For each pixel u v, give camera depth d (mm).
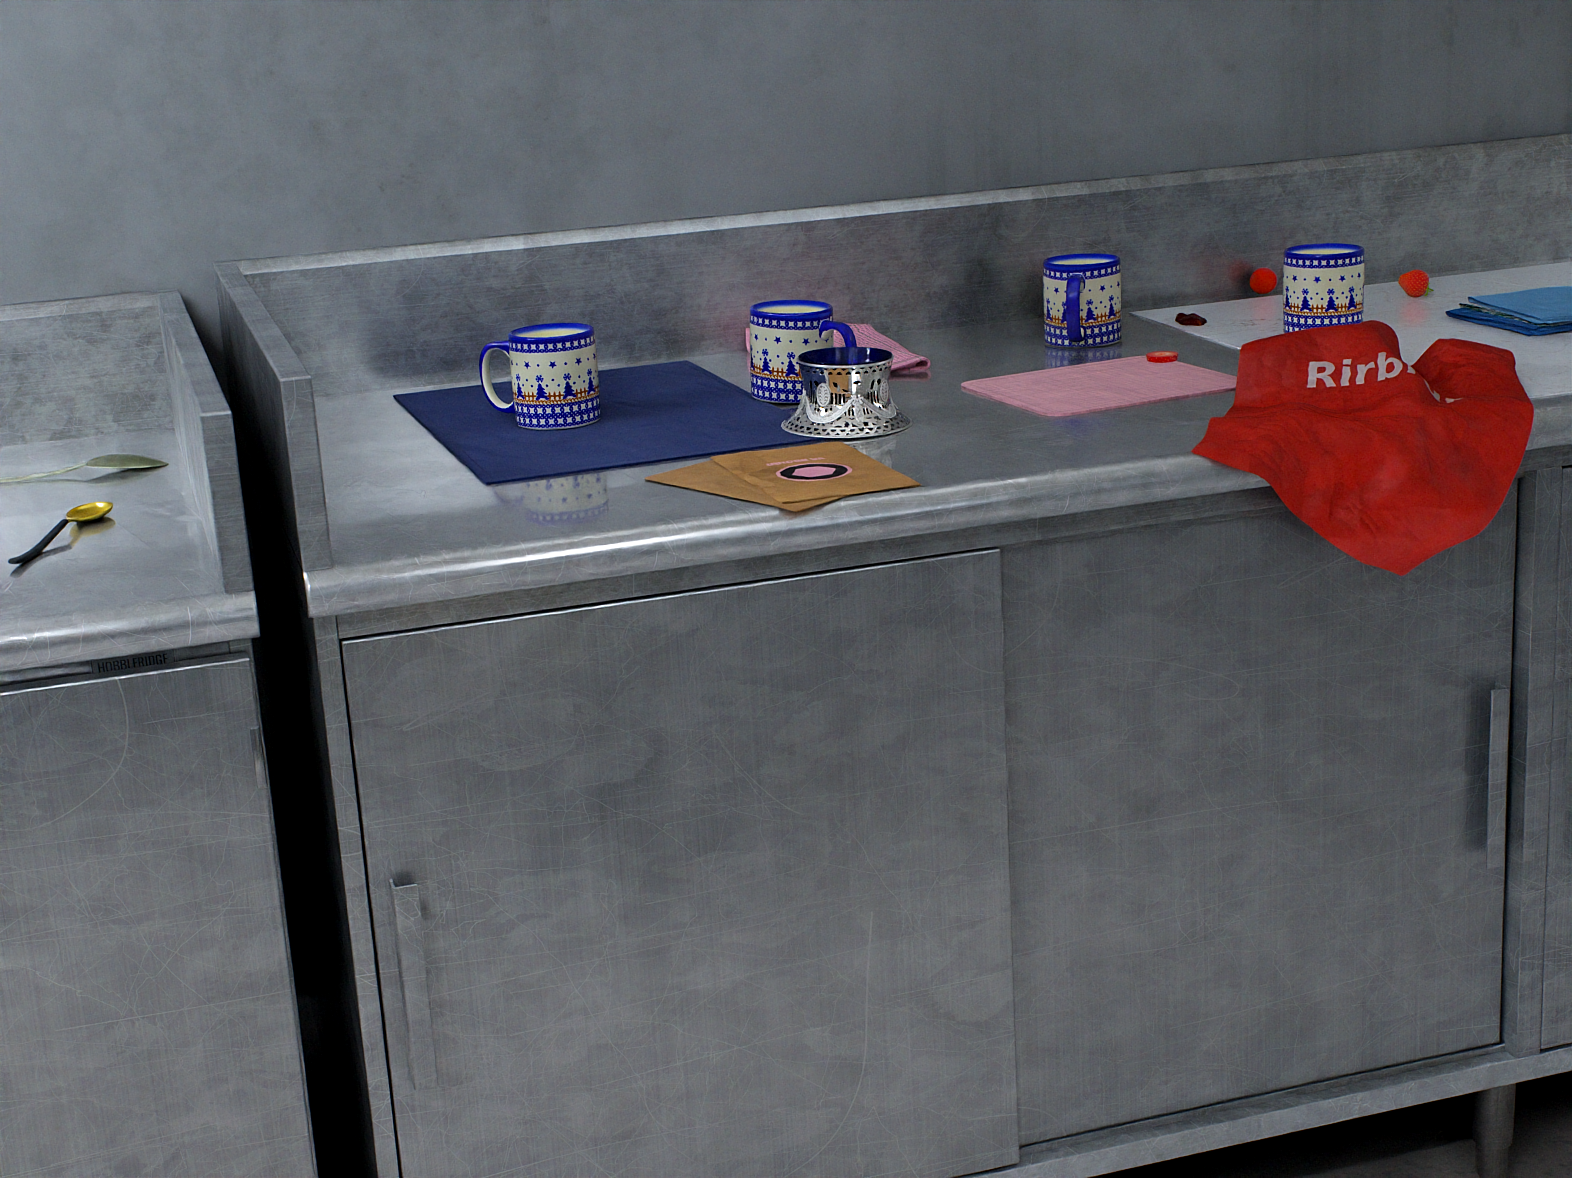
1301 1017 2433
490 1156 2157
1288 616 2303
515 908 2101
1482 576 2361
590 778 2091
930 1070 2281
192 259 2607
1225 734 2315
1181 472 2145
